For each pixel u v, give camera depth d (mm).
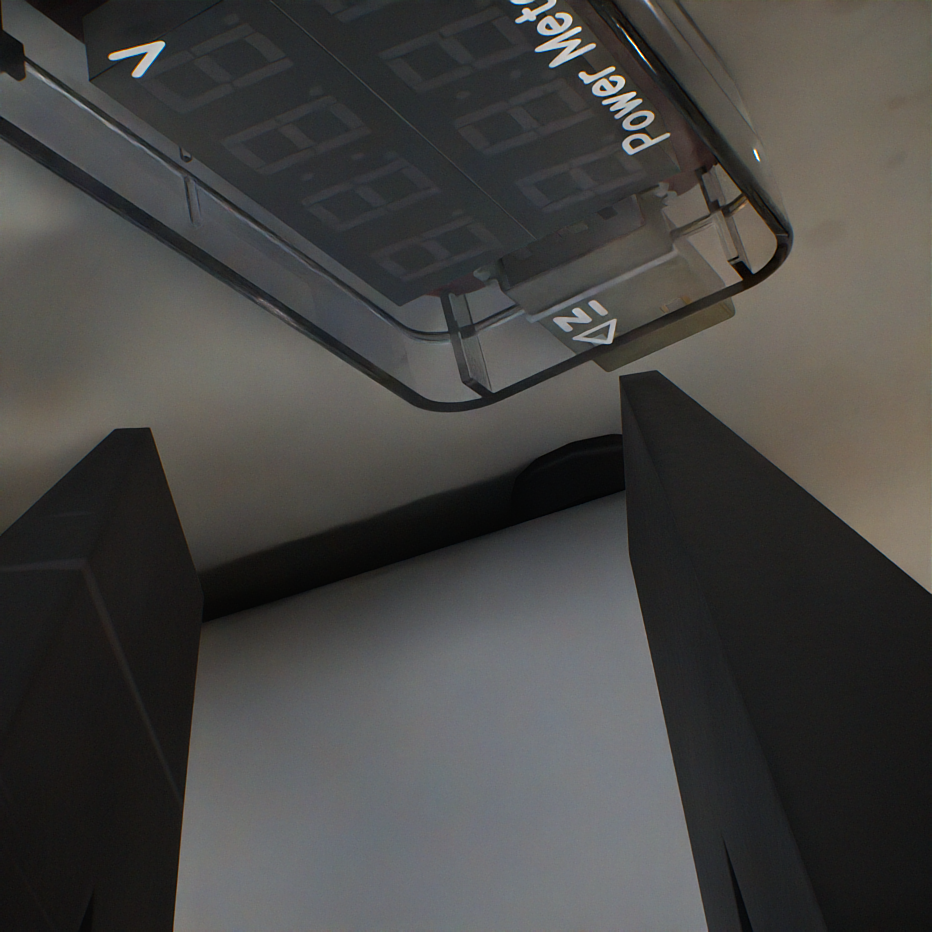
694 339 155
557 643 149
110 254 123
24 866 52
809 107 125
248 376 144
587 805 143
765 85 122
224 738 154
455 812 146
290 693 155
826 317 156
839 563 53
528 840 143
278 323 137
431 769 148
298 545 177
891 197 139
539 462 169
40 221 118
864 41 119
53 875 54
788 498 57
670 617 62
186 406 146
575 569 152
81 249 122
